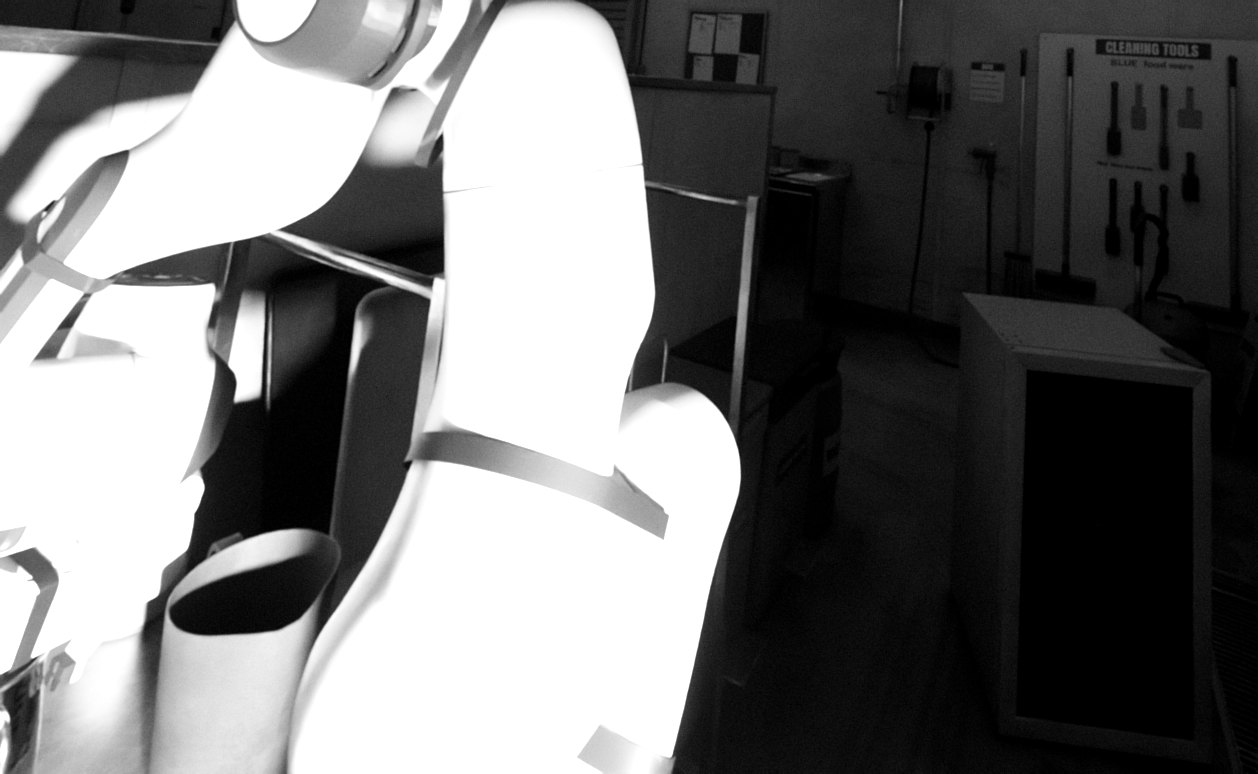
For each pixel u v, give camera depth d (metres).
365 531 0.908
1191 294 3.342
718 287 2.289
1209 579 1.499
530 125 0.331
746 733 1.448
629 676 0.293
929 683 1.610
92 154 0.830
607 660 0.272
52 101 0.797
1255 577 2.085
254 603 0.579
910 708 1.540
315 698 0.232
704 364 1.842
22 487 0.397
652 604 0.303
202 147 0.408
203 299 0.536
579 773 0.311
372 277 0.753
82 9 5.252
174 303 0.514
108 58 0.842
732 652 1.484
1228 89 3.403
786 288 3.691
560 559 0.267
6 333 0.379
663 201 1.975
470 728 0.223
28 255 0.378
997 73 3.938
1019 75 3.885
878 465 2.532
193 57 0.916
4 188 0.762
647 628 0.300
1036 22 3.887
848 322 4.060
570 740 0.252
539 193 0.323
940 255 3.930
